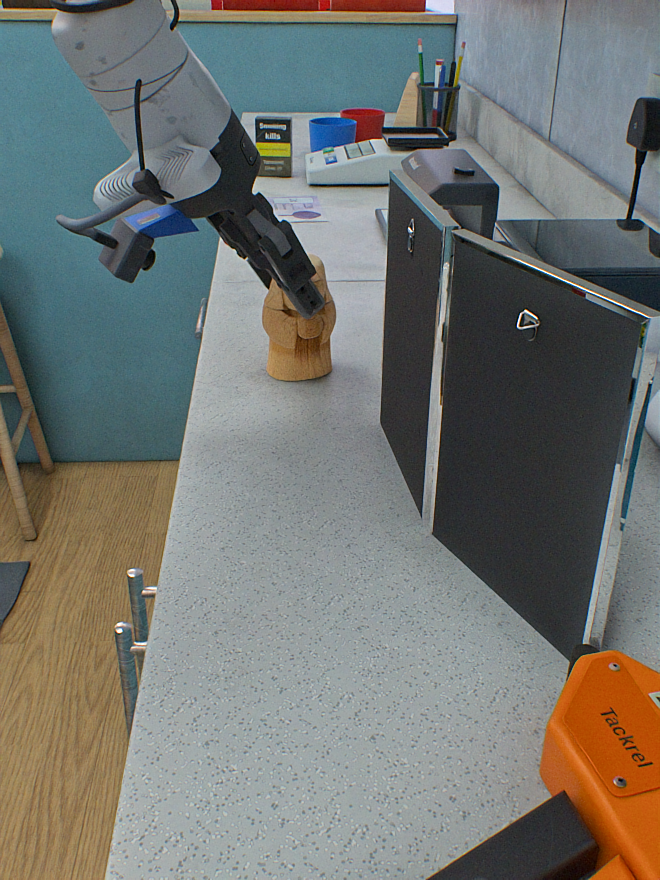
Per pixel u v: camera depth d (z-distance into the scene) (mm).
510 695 447
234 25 1945
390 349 645
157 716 432
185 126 588
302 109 2034
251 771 404
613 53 1062
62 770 1523
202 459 648
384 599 511
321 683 453
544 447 448
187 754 412
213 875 358
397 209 596
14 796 1476
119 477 2362
